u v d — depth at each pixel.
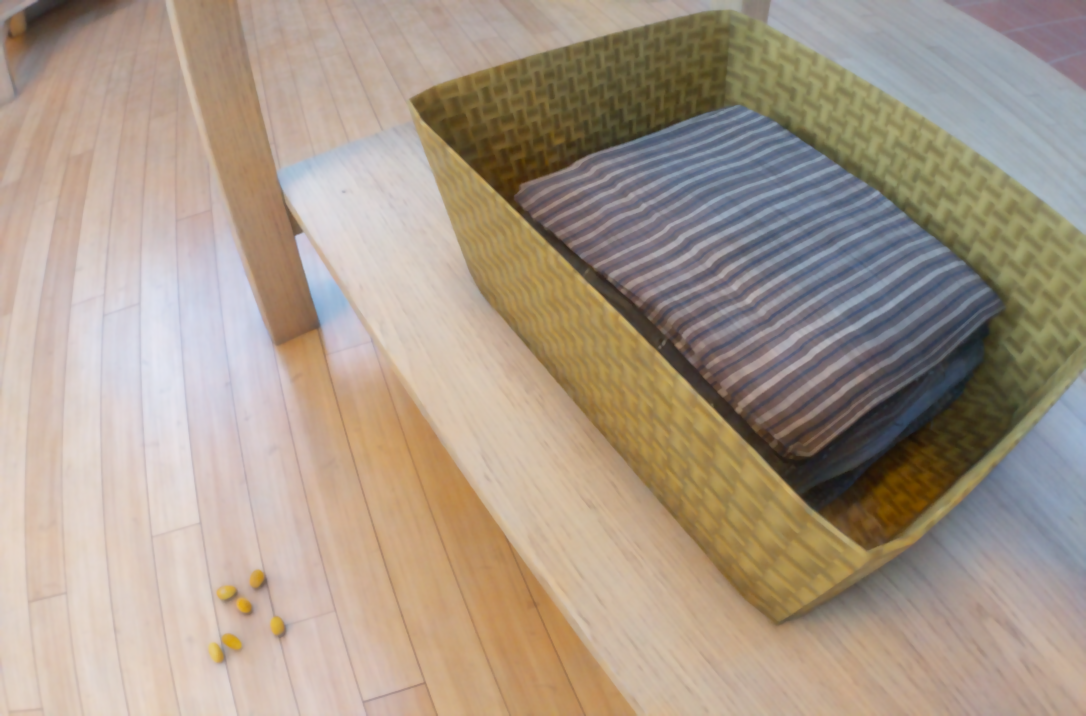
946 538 0.485
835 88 0.615
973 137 1.212
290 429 0.802
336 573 0.691
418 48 1.395
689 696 0.422
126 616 0.646
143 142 1.215
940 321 0.473
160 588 0.670
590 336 0.457
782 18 1.507
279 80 1.333
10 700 0.557
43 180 1.163
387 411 0.819
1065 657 0.410
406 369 0.593
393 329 0.622
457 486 0.756
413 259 0.678
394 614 0.664
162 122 1.258
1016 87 1.374
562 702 0.610
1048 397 0.410
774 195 0.548
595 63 0.636
